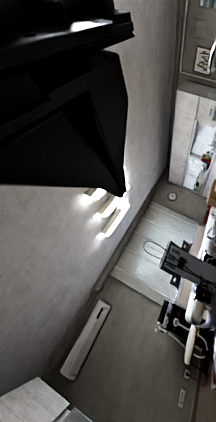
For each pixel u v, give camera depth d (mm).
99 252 2997
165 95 3637
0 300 1442
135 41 2069
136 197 3954
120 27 63
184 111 3475
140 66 2351
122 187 96
